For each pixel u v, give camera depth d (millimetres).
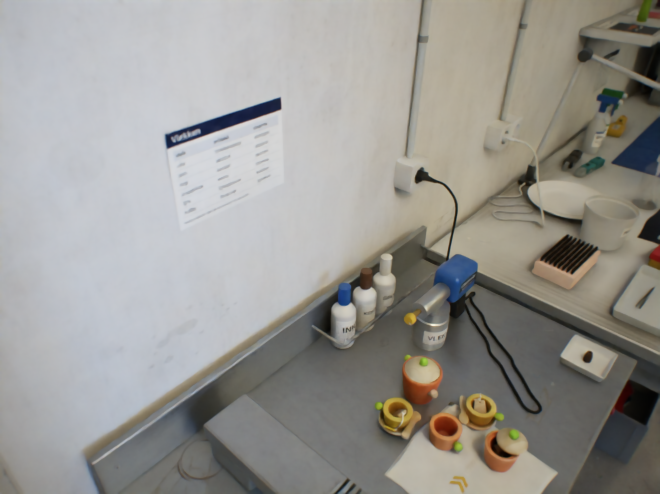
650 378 1199
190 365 876
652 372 1156
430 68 1084
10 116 517
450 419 895
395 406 931
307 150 886
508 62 1367
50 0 504
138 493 813
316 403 964
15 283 589
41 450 709
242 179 795
